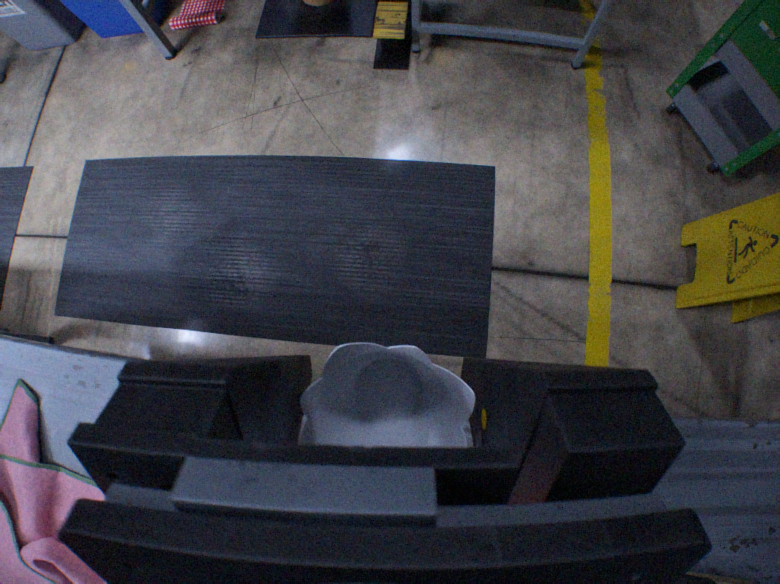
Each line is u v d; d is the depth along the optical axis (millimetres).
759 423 298
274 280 1275
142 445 65
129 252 1328
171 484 69
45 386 349
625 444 69
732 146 1063
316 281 1265
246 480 61
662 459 71
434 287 1235
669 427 72
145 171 1362
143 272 1314
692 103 1115
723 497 292
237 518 59
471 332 1211
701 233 1100
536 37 1184
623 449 69
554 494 77
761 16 775
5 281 1364
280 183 1314
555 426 75
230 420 84
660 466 72
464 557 51
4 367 355
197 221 1321
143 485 70
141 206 1344
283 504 58
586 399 79
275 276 1275
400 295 1240
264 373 107
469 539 53
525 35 1186
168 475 67
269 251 1288
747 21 808
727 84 1175
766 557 281
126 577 60
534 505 63
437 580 52
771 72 823
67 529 51
